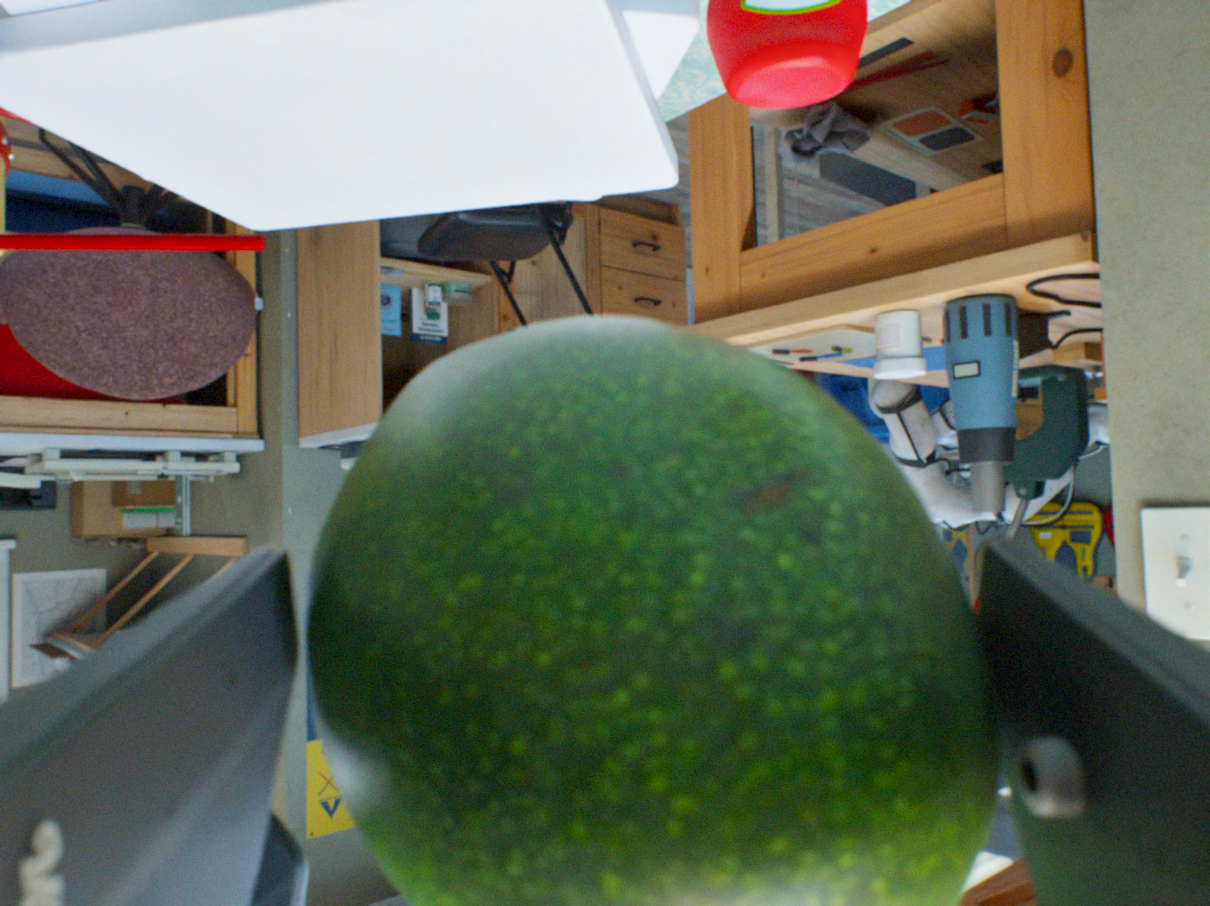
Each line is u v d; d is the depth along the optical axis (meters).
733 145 1.278
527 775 0.065
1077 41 0.926
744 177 1.288
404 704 0.071
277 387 3.003
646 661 0.063
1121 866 0.066
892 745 0.063
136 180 2.893
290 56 0.431
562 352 0.085
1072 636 0.071
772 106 0.469
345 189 0.608
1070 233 0.929
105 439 2.763
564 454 0.072
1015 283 0.980
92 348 2.152
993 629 0.086
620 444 0.072
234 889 0.078
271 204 0.634
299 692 2.954
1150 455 0.839
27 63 0.431
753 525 0.066
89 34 0.415
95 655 0.067
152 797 0.066
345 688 0.078
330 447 3.027
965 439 1.034
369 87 0.464
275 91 0.466
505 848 0.067
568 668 0.064
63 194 2.852
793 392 0.080
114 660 0.066
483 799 0.067
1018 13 0.973
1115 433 0.862
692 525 0.066
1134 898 0.064
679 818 0.061
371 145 0.537
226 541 3.305
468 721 0.067
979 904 1.060
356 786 0.078
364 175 0.584
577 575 0.066
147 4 0.409
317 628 0.084
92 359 2.147
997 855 3.205
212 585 0.079
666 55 0.481
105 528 3.742
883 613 0.066
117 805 0.062
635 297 3.215
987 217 0.998
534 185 0.611
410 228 2.788
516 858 0.066
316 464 3.035
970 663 0.071
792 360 1.463
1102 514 5.690
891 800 0.063
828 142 1.396
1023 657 0.080
